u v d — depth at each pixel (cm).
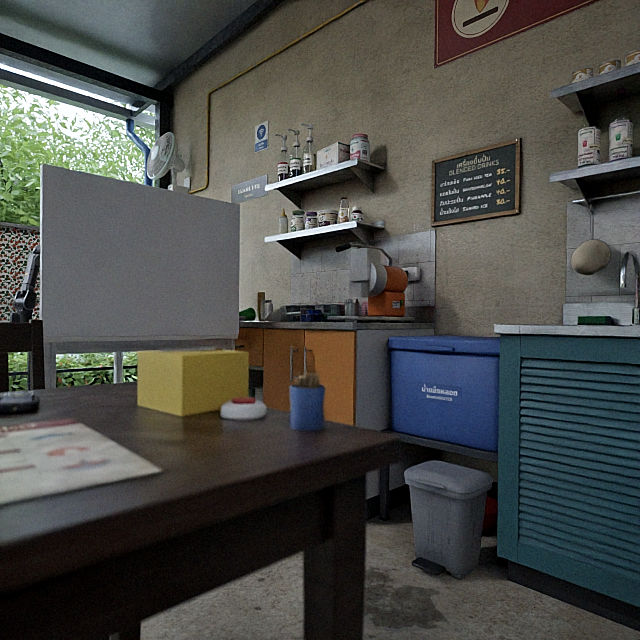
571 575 147.7
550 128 212.7
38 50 372.1
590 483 144.4
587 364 145.6
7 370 129.1
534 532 156.5
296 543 52.3
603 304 196.4
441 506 169.7
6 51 360.1
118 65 419.8
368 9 285.6
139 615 40.1
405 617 146.9
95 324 195.8
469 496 163.8
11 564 29.4
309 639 57.2
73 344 191.7
